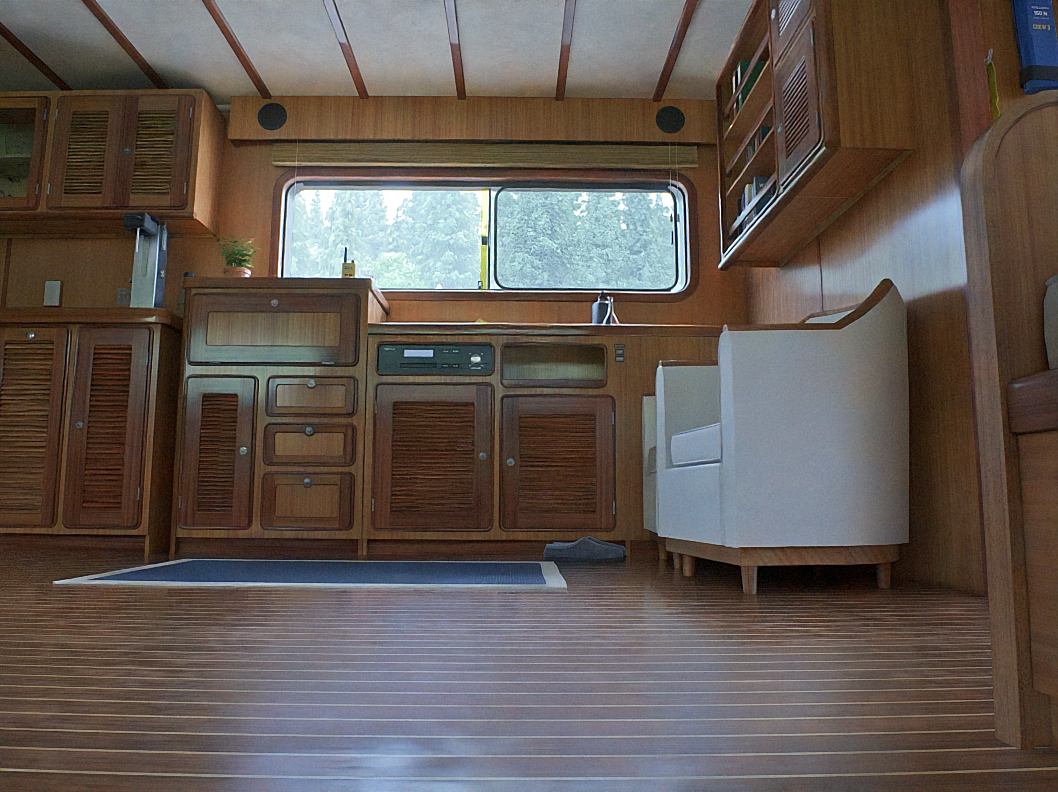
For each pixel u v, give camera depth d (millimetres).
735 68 3127
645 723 754
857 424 1820
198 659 1033
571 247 3685
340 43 3167
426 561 2652
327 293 3131
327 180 3695
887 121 2067
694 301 3618
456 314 3593
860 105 2072
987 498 714
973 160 743
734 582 2049
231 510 3019
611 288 3657
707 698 849
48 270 3594
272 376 3083
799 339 1833
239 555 2907
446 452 3053
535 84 3524
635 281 3668
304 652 1093
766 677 948
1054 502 642
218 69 3387
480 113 3619
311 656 1066
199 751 656
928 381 2003
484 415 3071
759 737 707
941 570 1929
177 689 869
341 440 3054
